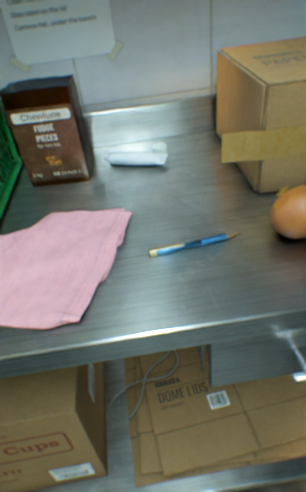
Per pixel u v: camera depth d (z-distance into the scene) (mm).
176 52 752
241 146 541
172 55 755
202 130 832
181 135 833
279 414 959
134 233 546
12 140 745
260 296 420
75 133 639
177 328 397
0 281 476
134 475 897
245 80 562
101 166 747
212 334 408
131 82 779
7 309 444
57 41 712
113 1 683
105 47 729
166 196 623
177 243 497
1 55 717
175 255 495
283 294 419
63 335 406
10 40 703
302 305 403
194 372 1082
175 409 1000
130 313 421
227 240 509
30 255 504
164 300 431
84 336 402
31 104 604
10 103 602
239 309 408
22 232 556
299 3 722
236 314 403
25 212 632
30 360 399
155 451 928
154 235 537
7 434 707
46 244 522
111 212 591
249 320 400
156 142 816
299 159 557
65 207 630
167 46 743
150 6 695
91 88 777
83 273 482
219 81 720
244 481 869
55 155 663
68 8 680
